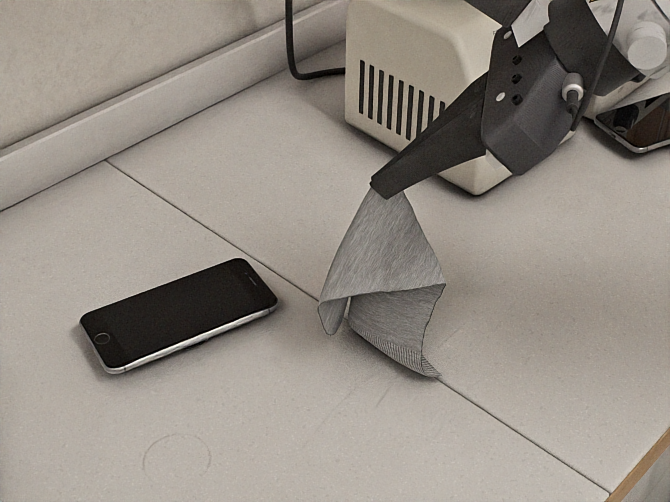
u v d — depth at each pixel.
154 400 0.681
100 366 0.705
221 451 0.647
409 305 0.675
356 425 0.665
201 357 0.713
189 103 0.952
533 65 0.527
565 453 0.648
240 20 0.976
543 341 0.728
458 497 0.621
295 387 0.691
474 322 0.743
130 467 0.637
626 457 0.646
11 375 0.698
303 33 1.030
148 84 0.913
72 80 0.856
